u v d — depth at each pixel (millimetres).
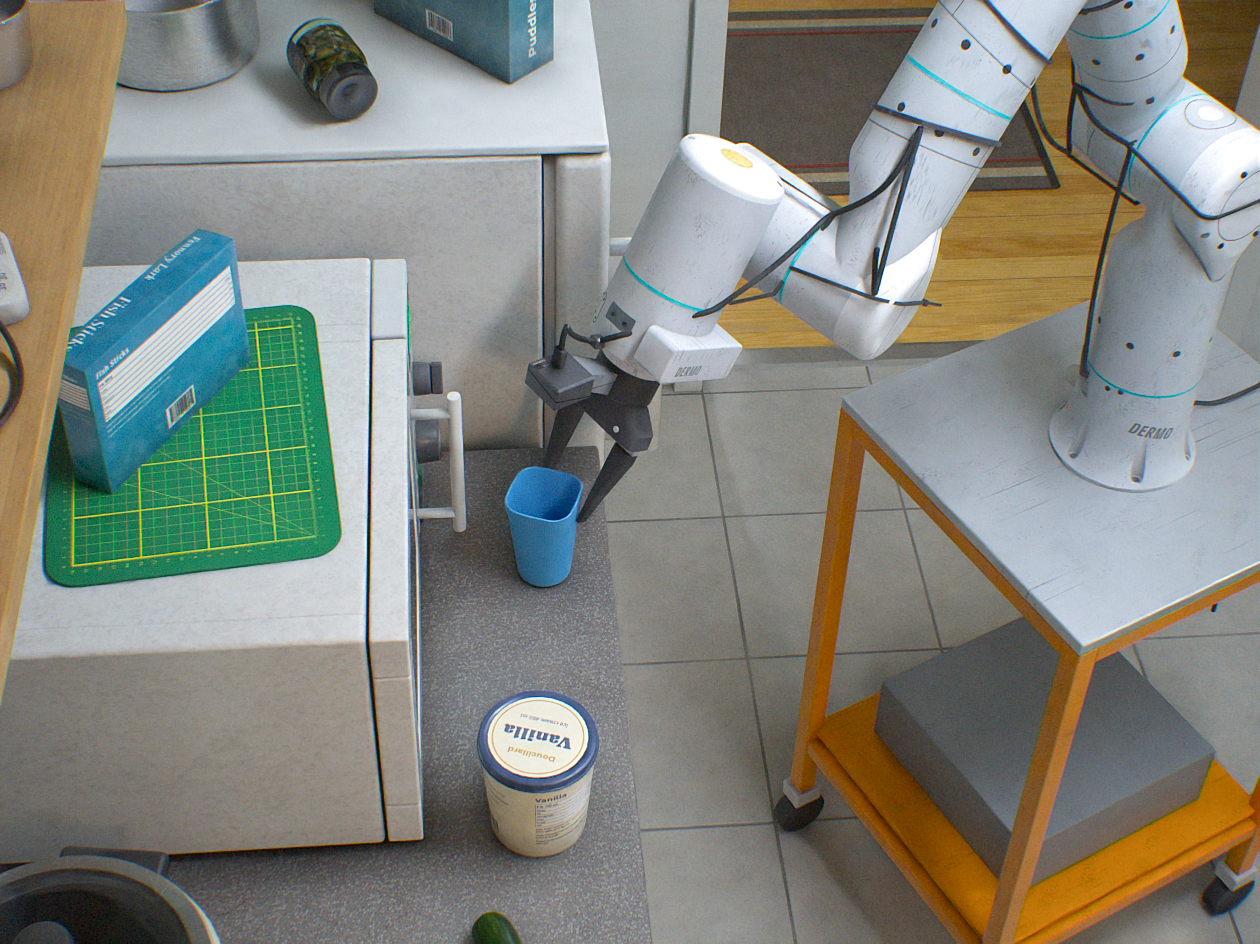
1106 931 2620
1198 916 2642
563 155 1750
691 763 2803
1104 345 2018
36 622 1412
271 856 1585
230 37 1766
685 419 3332
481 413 1942
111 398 1458
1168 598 1981
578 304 1858
